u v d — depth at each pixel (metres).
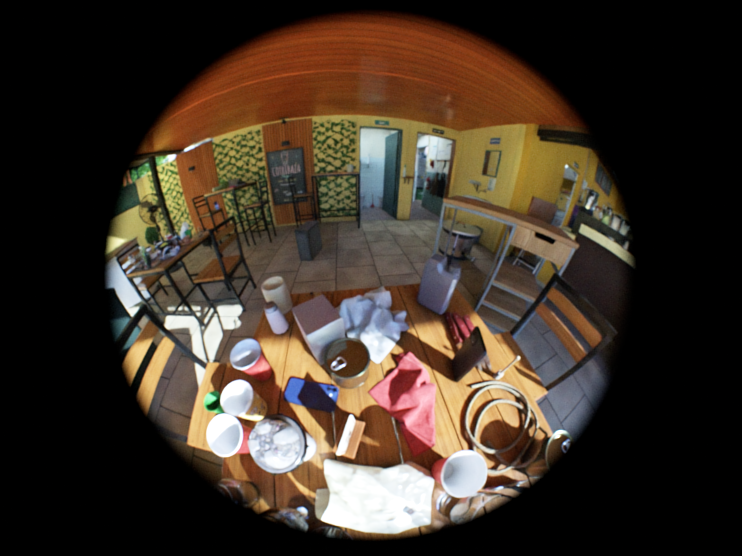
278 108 1.718
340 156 2.924
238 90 0.920
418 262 2.271
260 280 1.860
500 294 1.339
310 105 1.835
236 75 0.664
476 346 0.305
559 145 1.389
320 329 0.340
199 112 0.973
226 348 1.075
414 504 0.138
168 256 0.890
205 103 0.863
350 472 0.191
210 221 3.031
